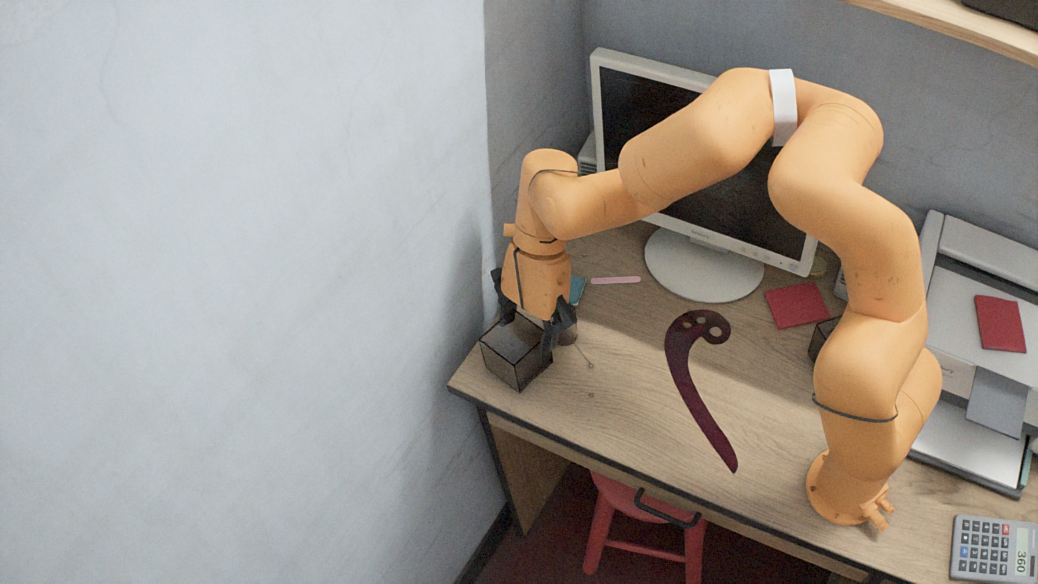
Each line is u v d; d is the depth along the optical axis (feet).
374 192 3.079
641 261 4.402
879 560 3.148
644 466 3.612
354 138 2.844
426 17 2.945
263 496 3.067
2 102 1.518
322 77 2.562
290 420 3.081
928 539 3.166
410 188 3.295
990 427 2.910
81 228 1.884
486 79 3.512
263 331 2.756
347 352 3.296
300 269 2.832
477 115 3.560
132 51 1.829
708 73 3.970
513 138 3.946
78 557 2.182
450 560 5.219
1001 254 3.391
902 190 3.806
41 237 1.766
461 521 5.144
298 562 3.471
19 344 1.791
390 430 3.861
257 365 2.786
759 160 3.452
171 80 1.993
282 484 3.167
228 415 2.719
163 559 2.591
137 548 2.446
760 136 2.478
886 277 2.272
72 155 1.776
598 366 3.994
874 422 2.330
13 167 1.615
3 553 1.873
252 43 2.217
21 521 1.924
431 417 4.219
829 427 2.552
